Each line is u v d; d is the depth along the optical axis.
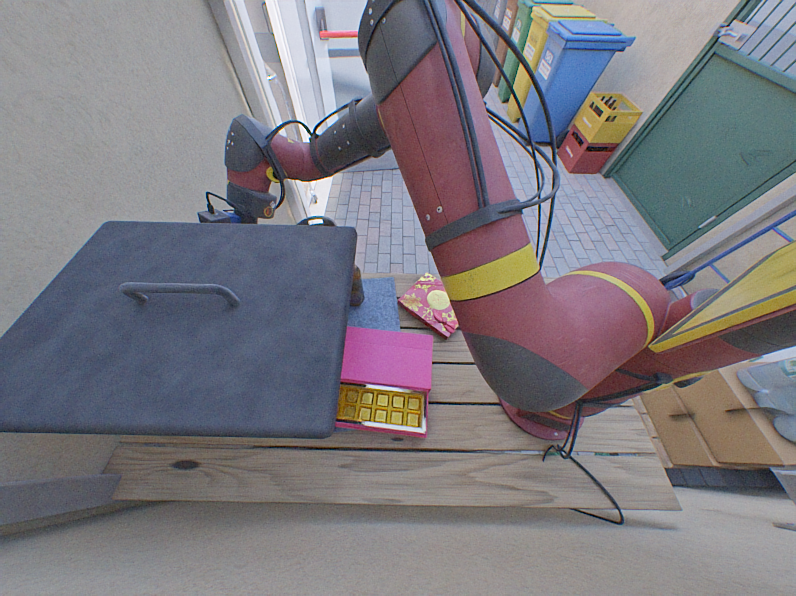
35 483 0.381
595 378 0.269
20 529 0.409
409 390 0.554
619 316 0.274
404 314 0.708
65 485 0.415
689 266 1.807
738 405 0.940
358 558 0.334
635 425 0.568
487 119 0.233
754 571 0.319
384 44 0.234
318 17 1.582
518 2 2.891
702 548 0.395
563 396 0.264
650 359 0.314
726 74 1.650
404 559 0.334
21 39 0.398
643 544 0.408
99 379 0.307
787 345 0.225
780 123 1.415
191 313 0.357
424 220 0.272
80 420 0.284
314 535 0.418
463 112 0.222
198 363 0.320
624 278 0.299
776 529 0.508
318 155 0.550
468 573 0.299
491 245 0.238
